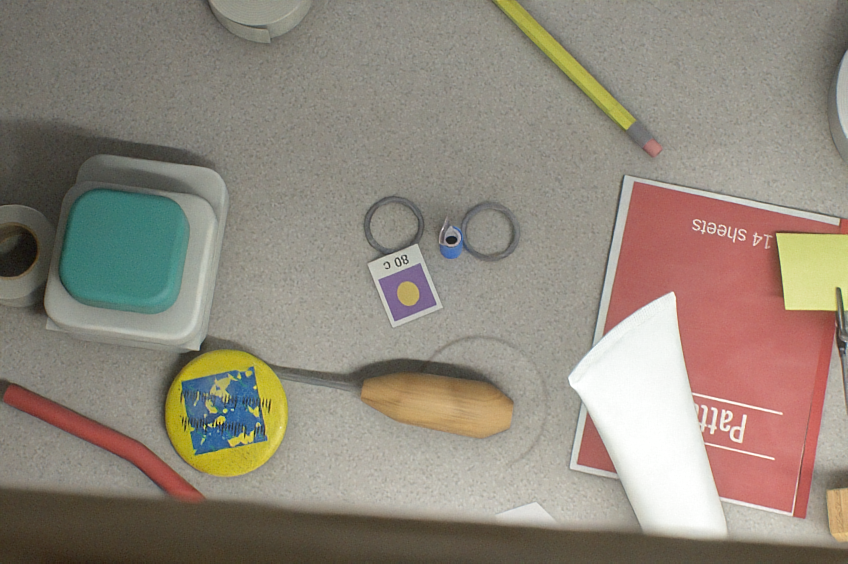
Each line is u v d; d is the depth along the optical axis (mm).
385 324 797
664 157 814
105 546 70
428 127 818
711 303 796
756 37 828
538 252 804
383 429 786
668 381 670
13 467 783
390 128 818
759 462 780
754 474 778
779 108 820
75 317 764
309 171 814
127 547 70
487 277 802
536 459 783
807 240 800
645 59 825
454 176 813
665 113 819
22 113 821
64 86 824
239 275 803
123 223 751
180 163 815
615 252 802
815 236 801
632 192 809
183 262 760
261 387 775
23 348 795
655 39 828
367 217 806
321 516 71
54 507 71
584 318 797
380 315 798
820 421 784
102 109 821
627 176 811
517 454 783
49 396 790
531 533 71
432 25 830
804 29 828
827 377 788
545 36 820
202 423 777
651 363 662
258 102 822
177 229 750
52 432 787
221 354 779
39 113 821
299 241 806
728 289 798
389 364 793
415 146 816
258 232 807
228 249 806
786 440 782
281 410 774
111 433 778
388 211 809
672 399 674
